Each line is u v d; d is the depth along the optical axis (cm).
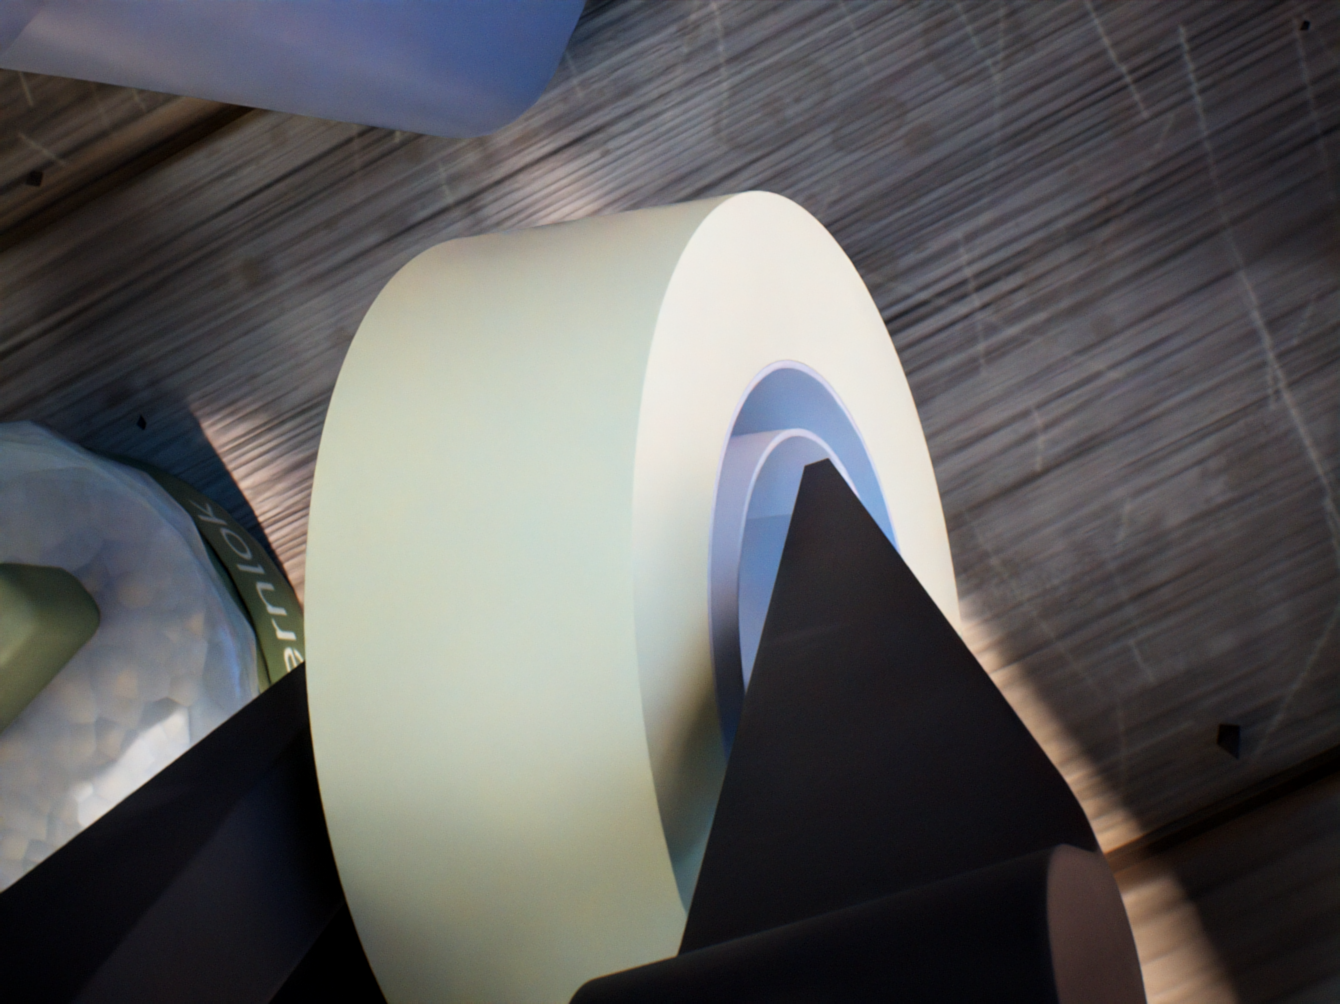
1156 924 29.6
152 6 25.5
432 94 30.9
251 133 35.2
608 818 15.8
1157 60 31.1
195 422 34.9
